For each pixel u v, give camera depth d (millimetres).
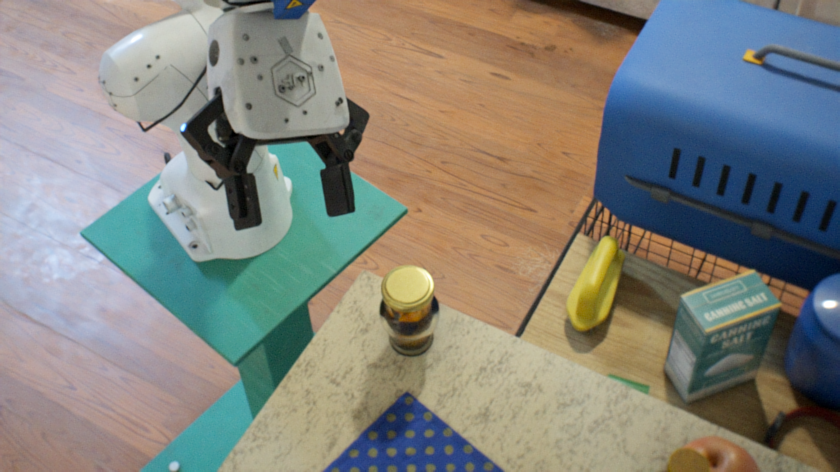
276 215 1448
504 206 2455
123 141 2706
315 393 1113
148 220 1509
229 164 757
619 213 1646
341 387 1116
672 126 1473
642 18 2921
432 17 2989
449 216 2444
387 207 1495
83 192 2583
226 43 770
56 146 2710
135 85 1189
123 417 2118
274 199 1437
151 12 3100
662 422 1060
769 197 1456
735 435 1044
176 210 1463
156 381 2174
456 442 1059
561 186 2488
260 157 1370
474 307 2253
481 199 2476
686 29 1573
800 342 1399
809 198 1419
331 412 1095
